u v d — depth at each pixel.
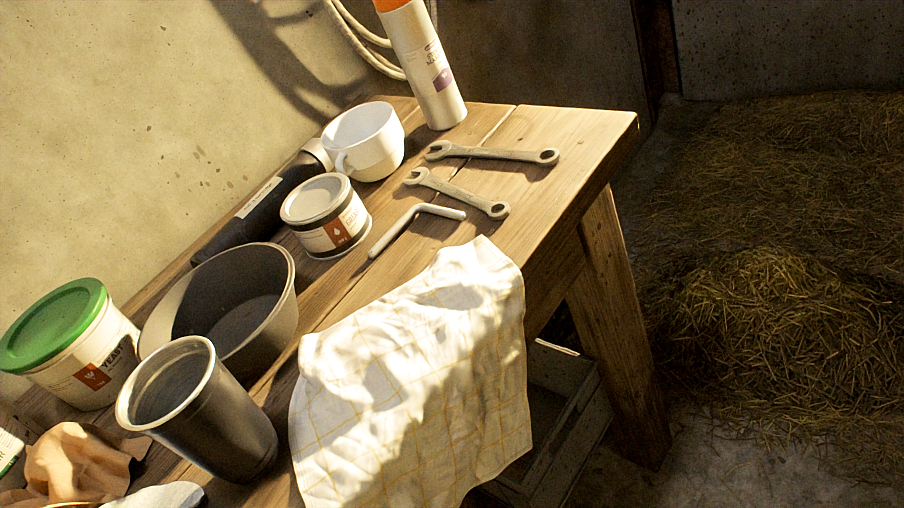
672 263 1.703
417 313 0.664
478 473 0.710
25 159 0.804
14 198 0.804
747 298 1.322
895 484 1.148
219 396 0.526
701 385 1.410
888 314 1.305
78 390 0.735
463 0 1.342
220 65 0.971
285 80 1.061
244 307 0.804
